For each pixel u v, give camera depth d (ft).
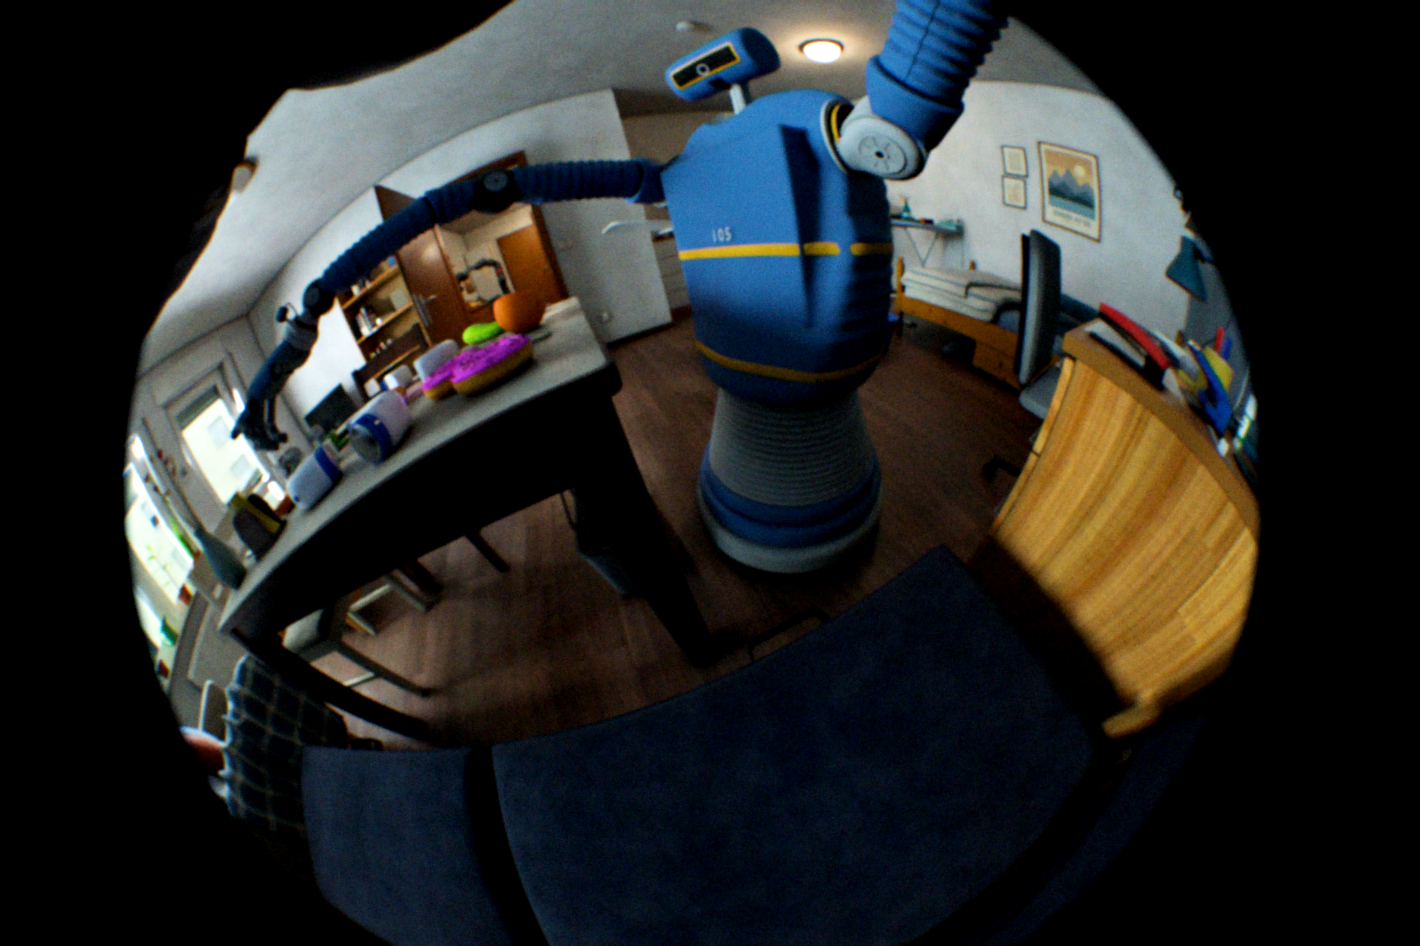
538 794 0.791
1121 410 0.471
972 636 0.913
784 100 0.840
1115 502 0.575
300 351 0.873
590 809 0.753
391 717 1.767
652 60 3.050
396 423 0.843
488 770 0.925
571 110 4.257
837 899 0.359
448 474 0.848
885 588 1.247
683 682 2.344
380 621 3.184
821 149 0.899
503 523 4.238
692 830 0.685
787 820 0.663
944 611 1.037
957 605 1.034
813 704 0.949
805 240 1.269
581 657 2.634
